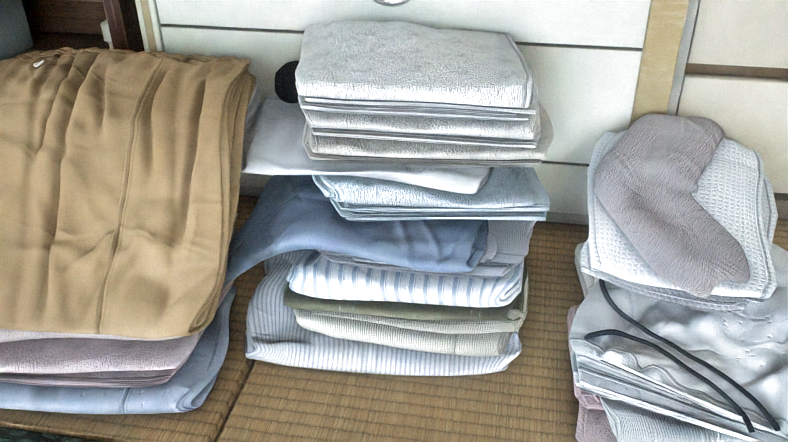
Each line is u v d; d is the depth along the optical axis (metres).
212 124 0.723
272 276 0.884
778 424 0.590
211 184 0.709
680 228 0.713
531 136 0.727
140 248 0.689
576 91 0.893
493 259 0.746
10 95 0.755
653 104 0.881
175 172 0.720
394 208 0.751
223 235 0.699
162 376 0.723
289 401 0.739
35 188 0.722
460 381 0.758
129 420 0.721
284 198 0.821
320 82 0.714
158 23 0.944
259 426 0.713
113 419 0.722
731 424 0.613
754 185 0.777
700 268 0.678
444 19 0.876
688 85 0.912
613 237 0.726
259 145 0.782
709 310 0.686
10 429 0.712
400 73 0.729
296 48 0.928
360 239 0.740
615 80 0.877
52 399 0.716
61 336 0.724
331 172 0.742
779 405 0.614
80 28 1.422
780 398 0.618
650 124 0.825
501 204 0.743
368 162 0.739
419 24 0.884
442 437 0.699
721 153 0.811
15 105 0.748
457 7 0.866
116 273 0.678
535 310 0.849
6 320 0.684
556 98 0.902
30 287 0.691
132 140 0.722
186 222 0.713
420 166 0.755
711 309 0.686
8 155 0.728
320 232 0.737
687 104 0.924
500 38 0.848
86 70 0.779
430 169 0.747
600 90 0.887
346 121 0.725
